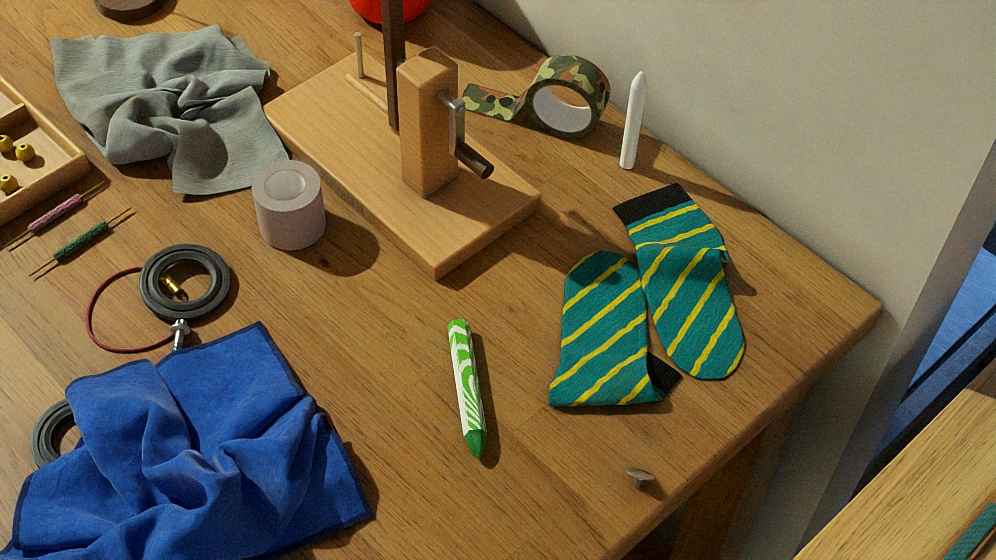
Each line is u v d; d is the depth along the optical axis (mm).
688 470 924
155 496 897
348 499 891
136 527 833
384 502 903
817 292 1027
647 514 902
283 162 1032
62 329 988
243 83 1130
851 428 1157
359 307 1007
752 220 1072
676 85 1076
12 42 1185
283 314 1002
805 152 1000
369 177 1065
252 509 876
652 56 1079
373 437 935
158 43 1180
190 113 1116
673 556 1407
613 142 1124
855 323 1009
